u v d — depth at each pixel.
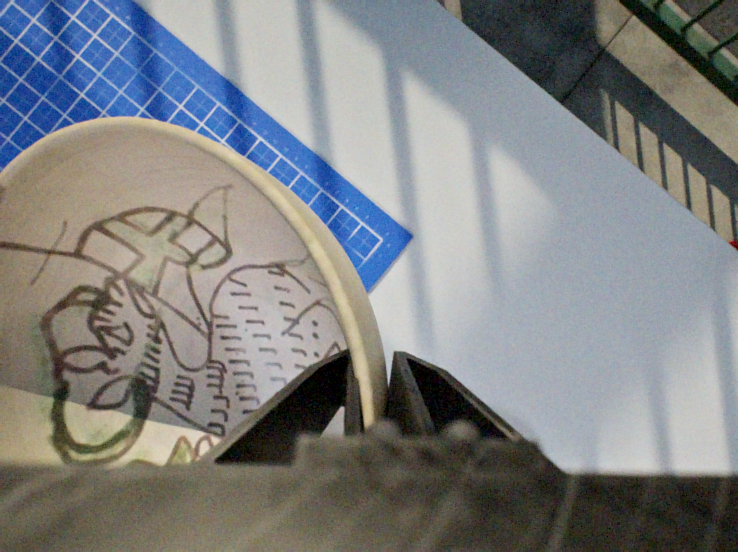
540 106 0.377
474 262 0.378
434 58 0.371
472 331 0.379
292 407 0.078
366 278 0.371
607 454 0.388
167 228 0.135
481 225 0.377
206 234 0.136
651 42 1.279
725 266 0.389
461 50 0.372
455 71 0.373
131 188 0.122
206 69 0.360
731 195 1.303
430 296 0.377
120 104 0.358
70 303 0.138
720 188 1.301
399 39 0.370
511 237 0.379
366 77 0.369
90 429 0.140
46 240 0.124
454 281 0.377
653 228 0.384
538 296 0.381
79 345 0.142
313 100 0.368
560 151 0.379
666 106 1.286
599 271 0.383
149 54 0.358
